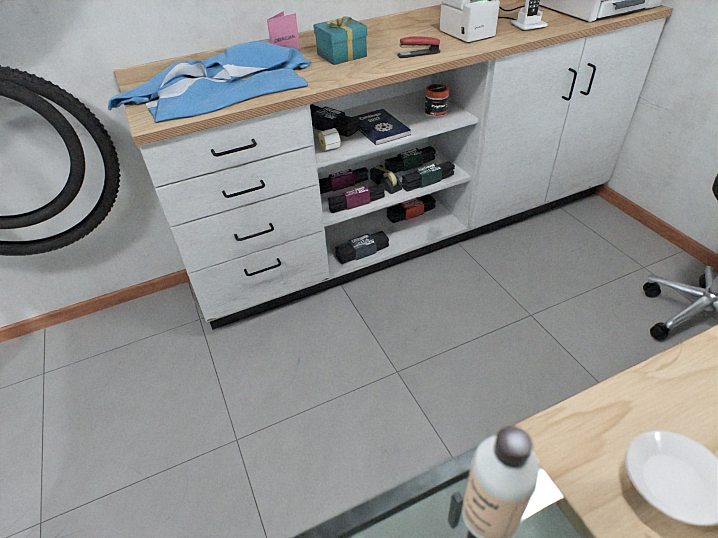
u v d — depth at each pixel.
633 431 0.616
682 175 2.106
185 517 1.468
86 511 1.498
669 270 2.115
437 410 1.683
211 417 1.714
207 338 1.983
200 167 1.504
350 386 1.775
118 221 1.939
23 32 1.459
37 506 1.518
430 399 1.716
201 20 1.636
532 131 2.008
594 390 0.662
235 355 1.910
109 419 1.732
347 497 1.484
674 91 2.021
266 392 1.777
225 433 1.665
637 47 1.969
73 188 1.603
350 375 1.810
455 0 1.715
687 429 0.614
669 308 1.958
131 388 1.824
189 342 1.973
